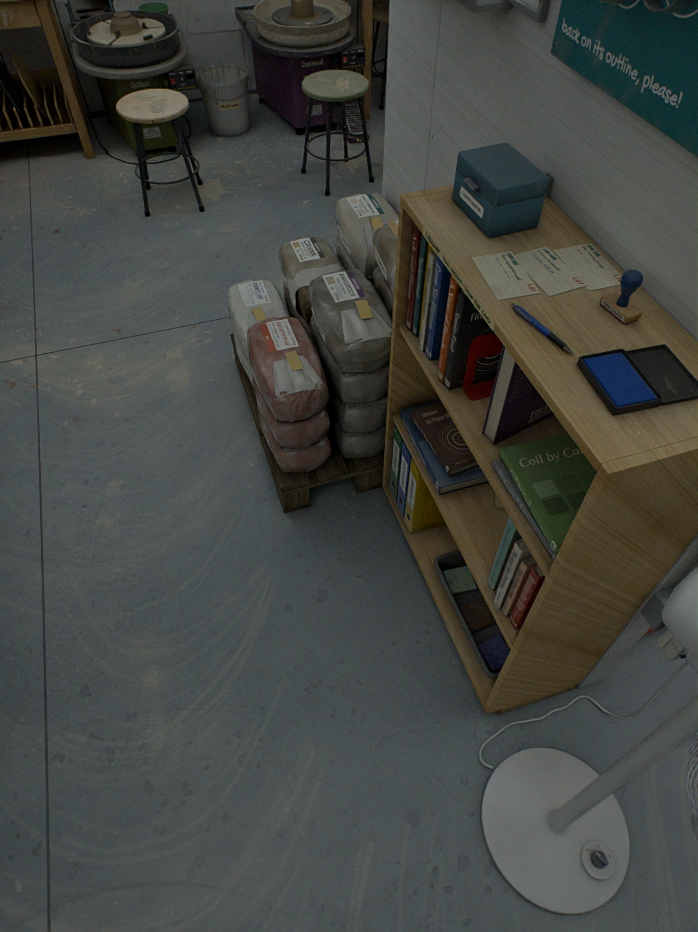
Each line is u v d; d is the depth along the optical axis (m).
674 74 0.884
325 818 1.470
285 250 2.078
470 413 1.305
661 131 0.929
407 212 1.241
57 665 1.698
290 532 1.960
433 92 1.611
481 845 1.437
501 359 1.115
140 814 1.477
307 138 3.237
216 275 2.809
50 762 1.548
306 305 1.940
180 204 3.185
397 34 1.727
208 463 2.134
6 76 3.321
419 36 1.608
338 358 1.651
